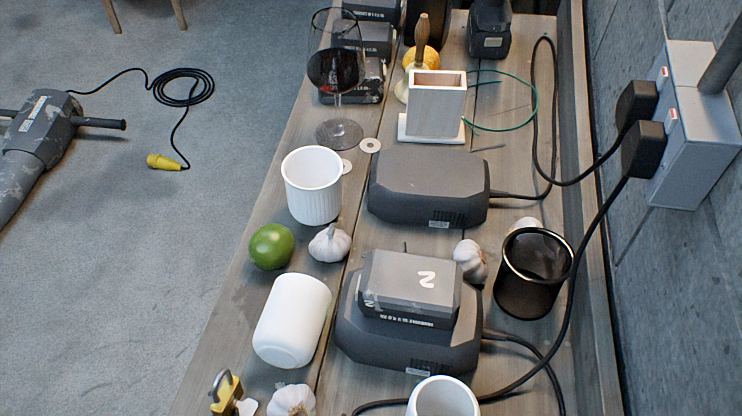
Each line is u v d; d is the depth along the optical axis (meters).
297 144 1.025
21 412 1.594
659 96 0.598
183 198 2.060
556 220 0.915
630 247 0.731
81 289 1.825
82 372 1.656
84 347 1.703
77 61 2.549
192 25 2.737
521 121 1.063
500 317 0.805
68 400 1.609
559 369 0.759
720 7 0.608
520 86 1.127
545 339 0.785
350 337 0.728
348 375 0.750
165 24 2.738
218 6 2.840
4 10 2.768
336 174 0.893
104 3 2.572
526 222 0.842
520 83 1.133
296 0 2.883
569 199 0.892
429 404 0.705
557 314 0.809
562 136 1.009
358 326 0.725
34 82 2.455
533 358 0.767
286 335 0.701
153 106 2.373
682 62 0.585
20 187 1.989
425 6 1.132
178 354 1.683
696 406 0.534
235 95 2.423
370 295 0.685
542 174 0.925
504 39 1.146
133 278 1.848
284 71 2.529
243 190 2.084
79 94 2.413
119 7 2.815
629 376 0.696
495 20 1.128
